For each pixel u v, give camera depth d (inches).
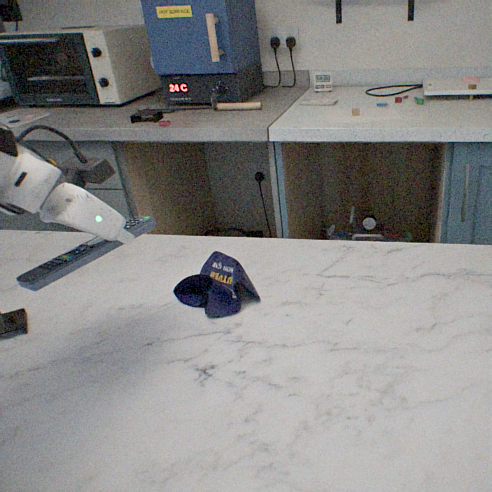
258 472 23.75
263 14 71.38
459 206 55.18
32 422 27.15
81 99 65.46
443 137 50.64
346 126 52.19
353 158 78.77
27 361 31.79
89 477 23.87
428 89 61.61
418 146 76.32
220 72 60.76
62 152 59.36
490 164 52.44
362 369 29.89
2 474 24.22
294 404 27.57
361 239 69.63
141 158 63.13
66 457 24.97
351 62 72.73
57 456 25.05
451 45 69.67
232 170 83.83
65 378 30.21
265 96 69.09
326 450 24.73
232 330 33.87
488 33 68.27
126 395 28.71
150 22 59.14
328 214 84.14
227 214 88.06
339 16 69.77
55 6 75.20
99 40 61.46
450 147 52.94
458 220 55.99
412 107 59.13
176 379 29.75
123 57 65.36
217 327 34.24
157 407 27.78
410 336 32.53
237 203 86.70
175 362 31.13
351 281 38.94
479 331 32.71
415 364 30.10
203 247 45.20
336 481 23.15
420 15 68.45
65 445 25.65
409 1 67.63
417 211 81.47
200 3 57.30
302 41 72.35
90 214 25.14
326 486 22.94
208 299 34.87
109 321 35.38
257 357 31.25
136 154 61.93
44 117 62.29
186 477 23.66
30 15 76.41
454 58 70.41
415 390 28.17
